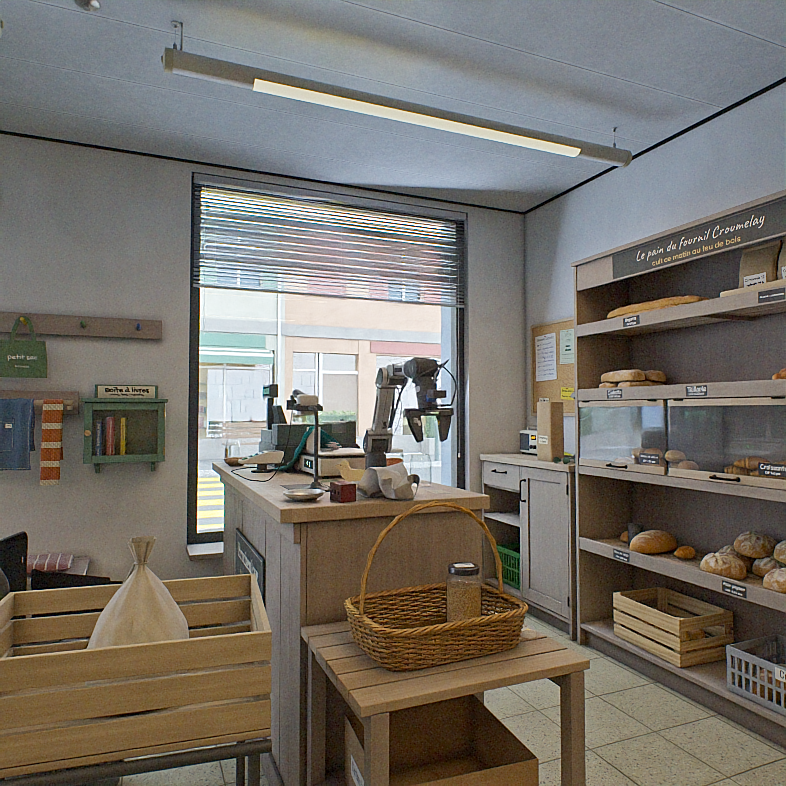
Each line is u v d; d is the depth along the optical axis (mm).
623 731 2205
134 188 3176
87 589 1346
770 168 2534
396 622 1595
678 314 2498
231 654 1055
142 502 3139
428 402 1705
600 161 2857
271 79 2205
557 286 3816
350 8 2037
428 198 3861
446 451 3959
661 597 2942
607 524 3112
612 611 3106
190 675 1035
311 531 1632
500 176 3492
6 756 950
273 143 3063
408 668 1327
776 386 2110
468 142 3051
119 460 2878
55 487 2986
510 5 2022
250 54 2300
